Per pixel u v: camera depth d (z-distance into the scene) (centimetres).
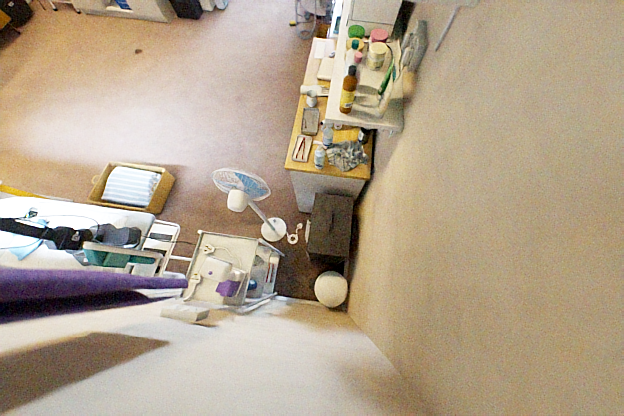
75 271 41.5
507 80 30.8
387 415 34.4
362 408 35.4
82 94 233.0
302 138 121.3
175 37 270.8
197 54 260.6
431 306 42.4
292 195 196.1
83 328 52.1
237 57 260.5
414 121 65.3
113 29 273.3
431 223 46.8
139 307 79.1
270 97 238.5
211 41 269.8
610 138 18.4
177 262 172.2
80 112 224.1
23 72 242.5
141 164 203.7
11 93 231.0
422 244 49.6
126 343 47.2
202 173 201.9
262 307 115.2
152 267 87.1
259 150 212.8
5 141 209.0
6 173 196.6
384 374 50.3
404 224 62.1
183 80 244.4
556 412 19.6
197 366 41.5
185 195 193.4
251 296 122.4
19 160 201.8
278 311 110.3
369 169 115.5
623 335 16.1
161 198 184.9
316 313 120.5
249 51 264.9
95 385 31.6
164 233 93.8
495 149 31.3
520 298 24.5
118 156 206.2
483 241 31.2
